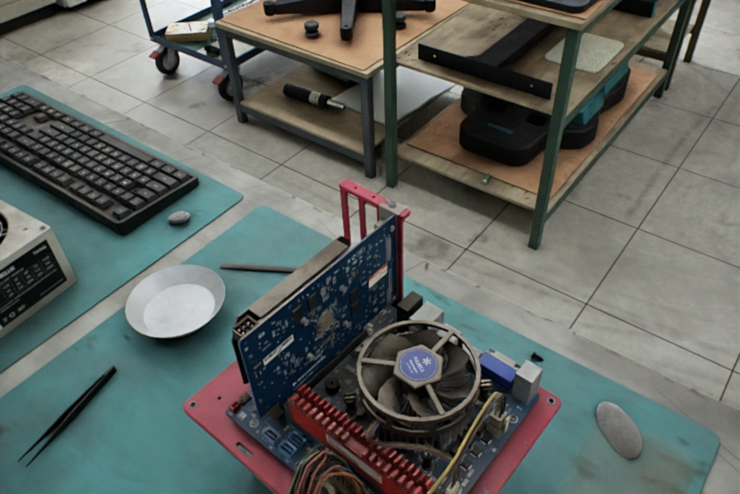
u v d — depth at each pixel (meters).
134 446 0.612
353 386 0.536
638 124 2.516
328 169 2.364
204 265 0.789
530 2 1.581
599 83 1.854
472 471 0.477
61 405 0.648
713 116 2.541
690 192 2.201
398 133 2.523
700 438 0.599
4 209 0.744
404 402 0.485
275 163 2.403
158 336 0.670
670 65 2.548
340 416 0.474
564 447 0.597
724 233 2.046
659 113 2.568
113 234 0.837
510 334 0.696
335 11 2.341
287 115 2.458
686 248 2.002
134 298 0.715
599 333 1.769
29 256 0.707
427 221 2.134
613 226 2.087
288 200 0.880
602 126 2.273
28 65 3.048
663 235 2.048
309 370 0.523
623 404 0.628
